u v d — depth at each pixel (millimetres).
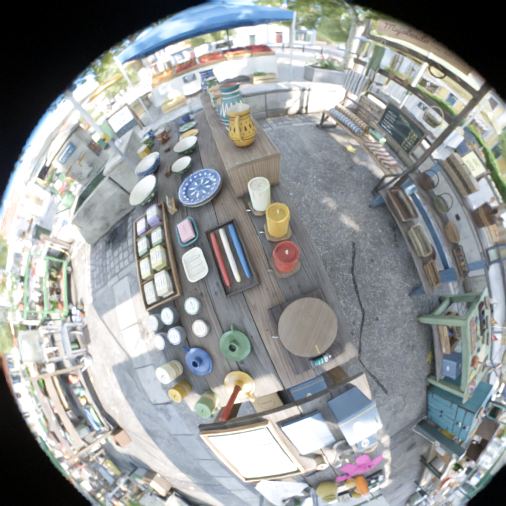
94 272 1310
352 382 484
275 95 1230
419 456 999
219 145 435
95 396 1063
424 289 1088
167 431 1104
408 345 1271
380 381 1229
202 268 553
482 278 998
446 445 487
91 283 1290
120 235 1373
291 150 1504
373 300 1320
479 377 580
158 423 1113
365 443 387
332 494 300
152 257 505
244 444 428
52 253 1013
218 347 533
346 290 1327
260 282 562
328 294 559
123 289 1295
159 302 540
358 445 387
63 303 1036
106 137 372
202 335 512
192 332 537
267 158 441
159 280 496
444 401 839
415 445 1061
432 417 983
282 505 320
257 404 949
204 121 683
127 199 1215
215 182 569
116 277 1308
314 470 421
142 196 584
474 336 617
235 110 306
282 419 465
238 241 555
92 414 743
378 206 1435
